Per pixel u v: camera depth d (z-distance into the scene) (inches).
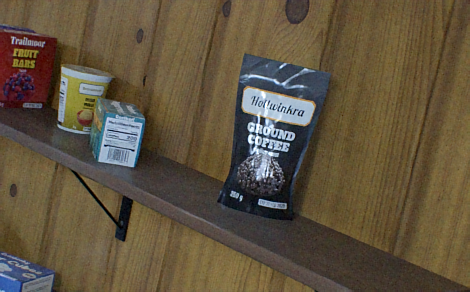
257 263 63.56
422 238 55.21
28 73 75.39
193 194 60.15
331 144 59.84
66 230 77.37
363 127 58.26
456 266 53.68
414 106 55.90
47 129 69.96
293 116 57.90
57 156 64.13
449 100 54.36
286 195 58.43
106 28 74.93
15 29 77.21
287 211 58.79
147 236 70.87
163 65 70.40
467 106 53.59
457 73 54.08
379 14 57.79
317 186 60.46
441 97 54.89
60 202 78.03
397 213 56.43
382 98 57.42
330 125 59.95
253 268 63.78
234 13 65.80
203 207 57.48
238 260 64.71
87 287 75.32
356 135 58.59
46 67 76.60
